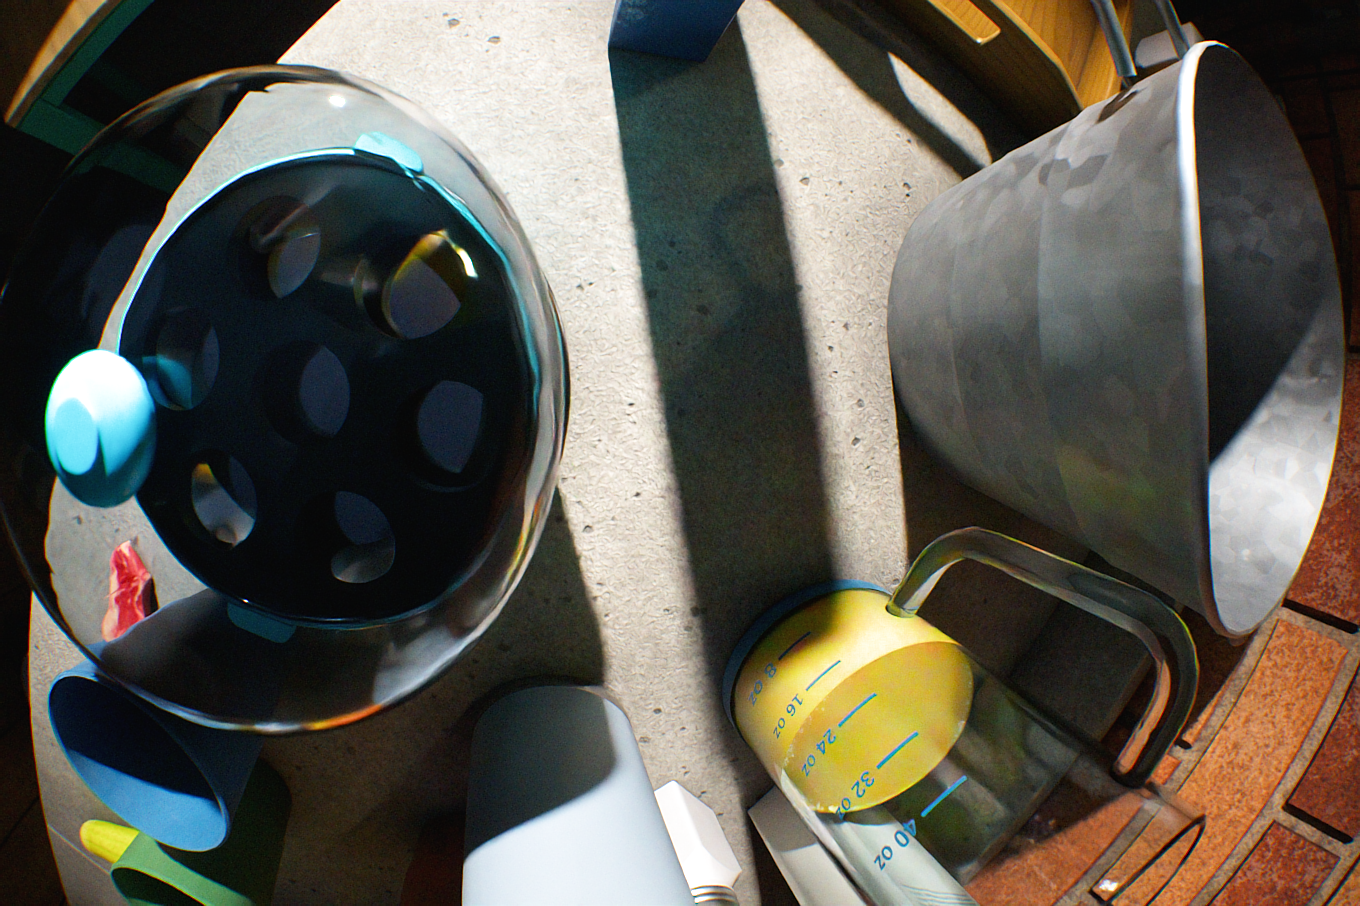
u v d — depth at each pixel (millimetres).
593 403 240
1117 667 275
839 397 270
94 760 98
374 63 185
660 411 248
